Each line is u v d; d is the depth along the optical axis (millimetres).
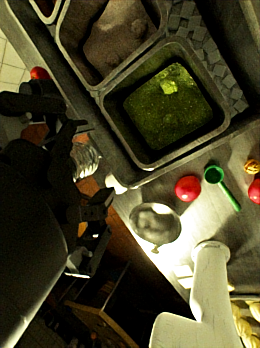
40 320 2485
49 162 86
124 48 248
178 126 277
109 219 1836
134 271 2097
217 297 281
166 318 262
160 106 276
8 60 830
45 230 52
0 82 919
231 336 224
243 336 479
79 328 2898
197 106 250
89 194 1804
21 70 937
